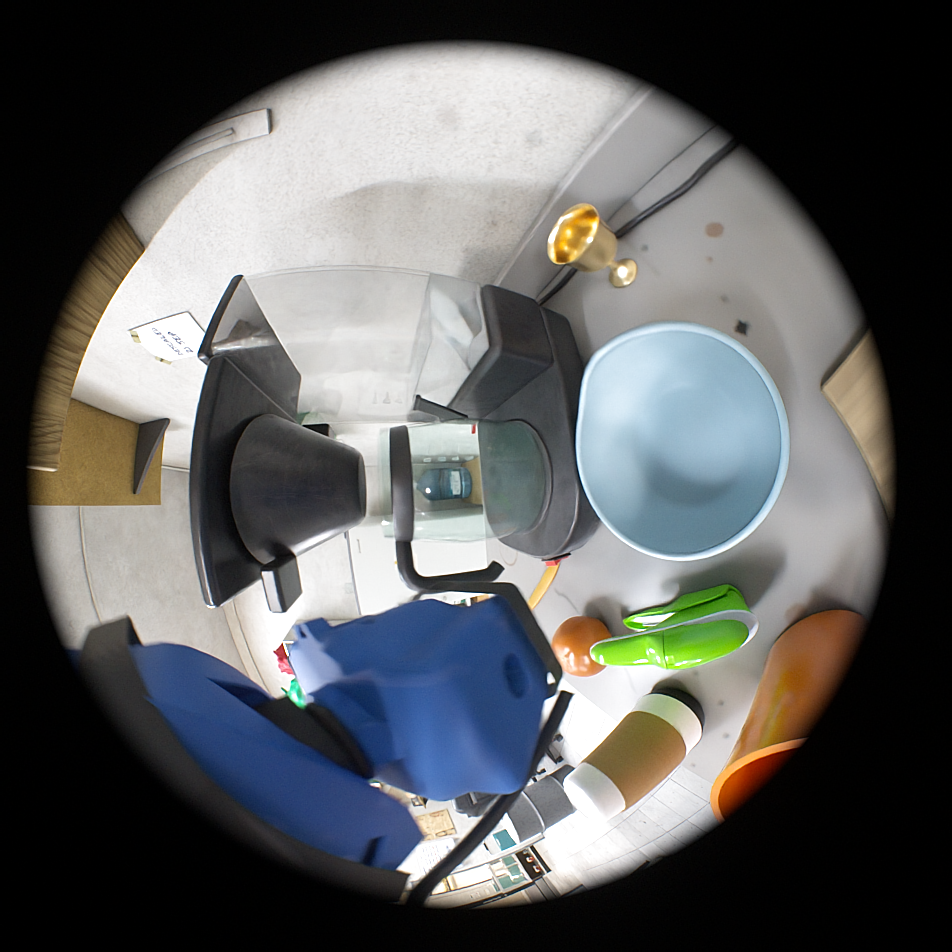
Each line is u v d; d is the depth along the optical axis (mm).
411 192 95
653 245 78
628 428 134
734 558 67
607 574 165
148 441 260
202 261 70
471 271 199
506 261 183
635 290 110
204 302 117
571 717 988
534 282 199
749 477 56
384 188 87
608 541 168
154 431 272
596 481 134
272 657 1230
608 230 74
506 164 70
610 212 89
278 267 132
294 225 93
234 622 1152
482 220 131
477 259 181
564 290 181
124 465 190
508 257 177
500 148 56
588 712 868
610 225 100
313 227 104
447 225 135
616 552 159
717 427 75
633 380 113
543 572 256
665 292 88
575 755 795
